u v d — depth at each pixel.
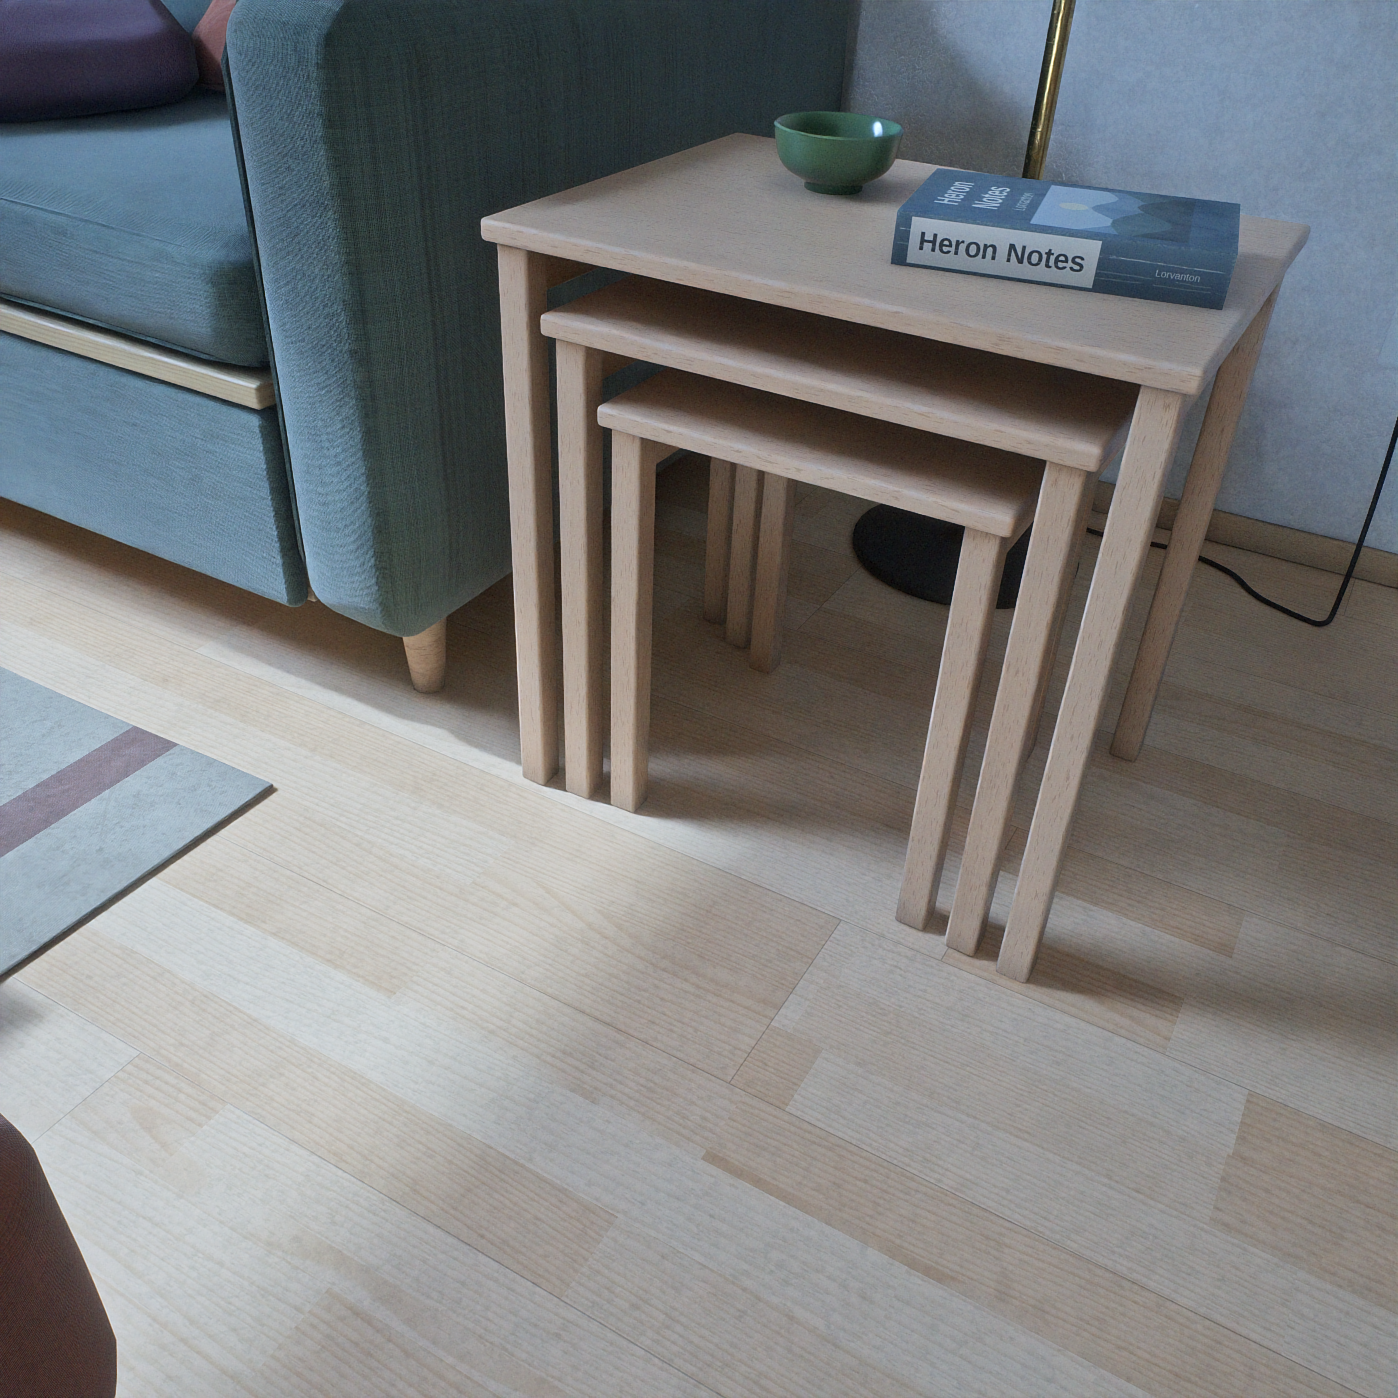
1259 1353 0.774
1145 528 0.780
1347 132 1.376
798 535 1.615
